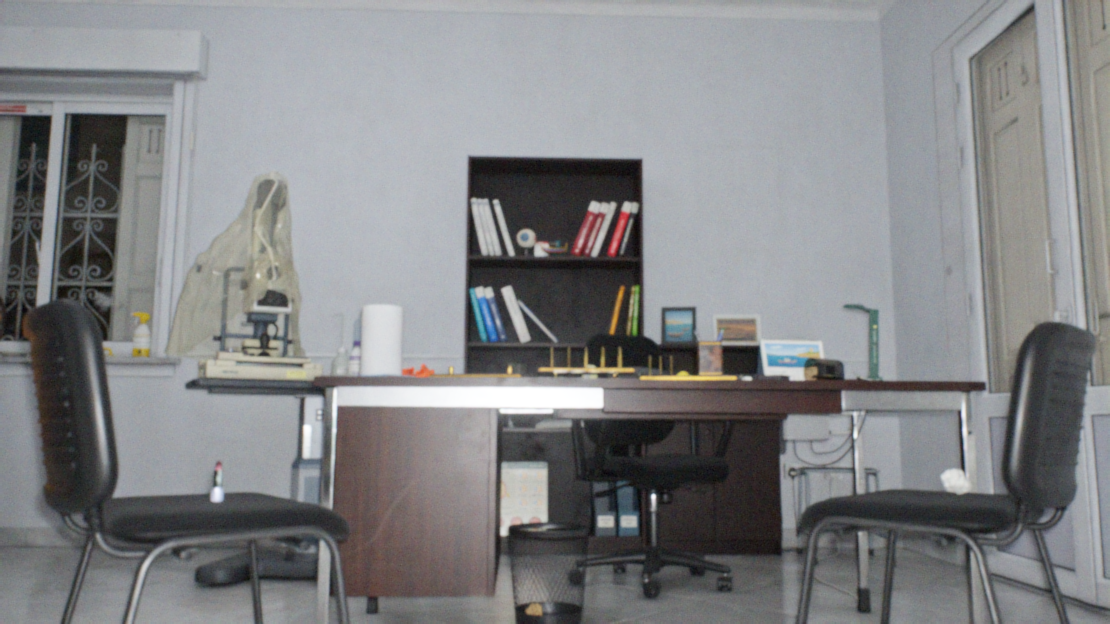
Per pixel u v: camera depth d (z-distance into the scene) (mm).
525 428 4355
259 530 1513
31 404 4571
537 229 4761
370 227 4761
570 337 4689
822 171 4897
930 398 2304
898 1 4786
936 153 4289
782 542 4603
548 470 4592
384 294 4715
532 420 4623
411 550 2214
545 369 2407
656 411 2272
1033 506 1629
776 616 2905
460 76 4894
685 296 4774
